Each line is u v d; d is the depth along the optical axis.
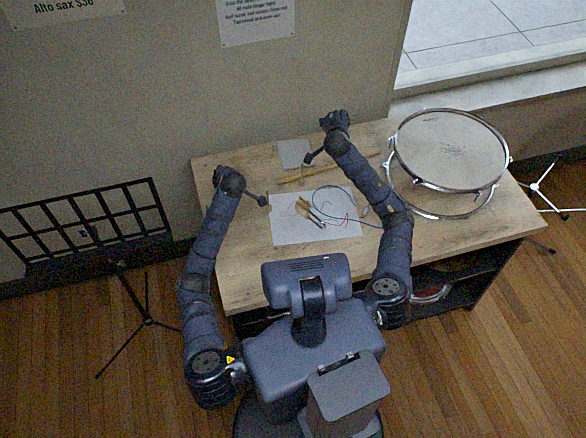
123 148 1.718
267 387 0.961
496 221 1.597
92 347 2.104
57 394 1.988
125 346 2.107
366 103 1.889
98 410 1.951
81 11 1.292
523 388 2.006
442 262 1.876
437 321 2.177
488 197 1.630
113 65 1.448
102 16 1.319
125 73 1.481
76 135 1.614
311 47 1.602
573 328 2.159
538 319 2.184
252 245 1.540
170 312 2.200
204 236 1.281
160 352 2.092
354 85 1.794
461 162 1.544
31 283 2.189
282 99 1.748
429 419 1.934
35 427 1.914
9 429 1.909
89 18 1.313
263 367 0.985
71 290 2.264
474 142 1.596
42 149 1.620
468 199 1.650
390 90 1.869
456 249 1.534
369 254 1.522
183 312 1.209
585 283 2.291
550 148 2.560
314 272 0.891
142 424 1.921
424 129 1.631
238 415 1.693
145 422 1.925
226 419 1.932
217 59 1.535
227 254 1.521
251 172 1.719
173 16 1.379
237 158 1.757
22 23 1.273
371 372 0.857
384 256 1.255
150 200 1.980
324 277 0.879
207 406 1.030
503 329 2.156
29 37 1.310
